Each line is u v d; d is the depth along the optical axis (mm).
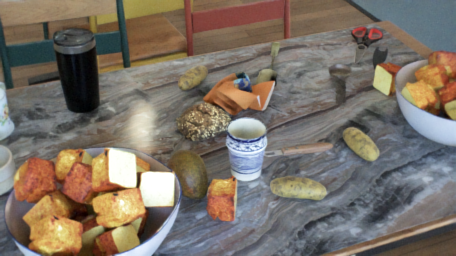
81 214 1078
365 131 1368
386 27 1807
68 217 1029
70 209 1035
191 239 1092
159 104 1454
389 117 1414
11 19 1789
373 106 1452
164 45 2349
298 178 1179
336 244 1084
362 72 1584
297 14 3707
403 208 1162
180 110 1433
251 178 1223
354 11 3746
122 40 1910
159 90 1506
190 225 1121
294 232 1108
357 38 1715
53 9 1812
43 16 1813
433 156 1294
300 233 1106
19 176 1048
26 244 1033
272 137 1347
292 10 3754
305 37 1745
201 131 1324
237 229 1114
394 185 1217
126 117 1408
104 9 1860
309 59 1639
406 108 1306
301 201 1176
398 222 1131
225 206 1109
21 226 1054
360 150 1272
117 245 981
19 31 3499
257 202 1173
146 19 2537
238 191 1199
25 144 1322
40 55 1854
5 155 1219
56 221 950
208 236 1099
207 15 2026
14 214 1048
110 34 1889
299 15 3695
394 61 1632
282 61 1629
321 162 1276
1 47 1806
